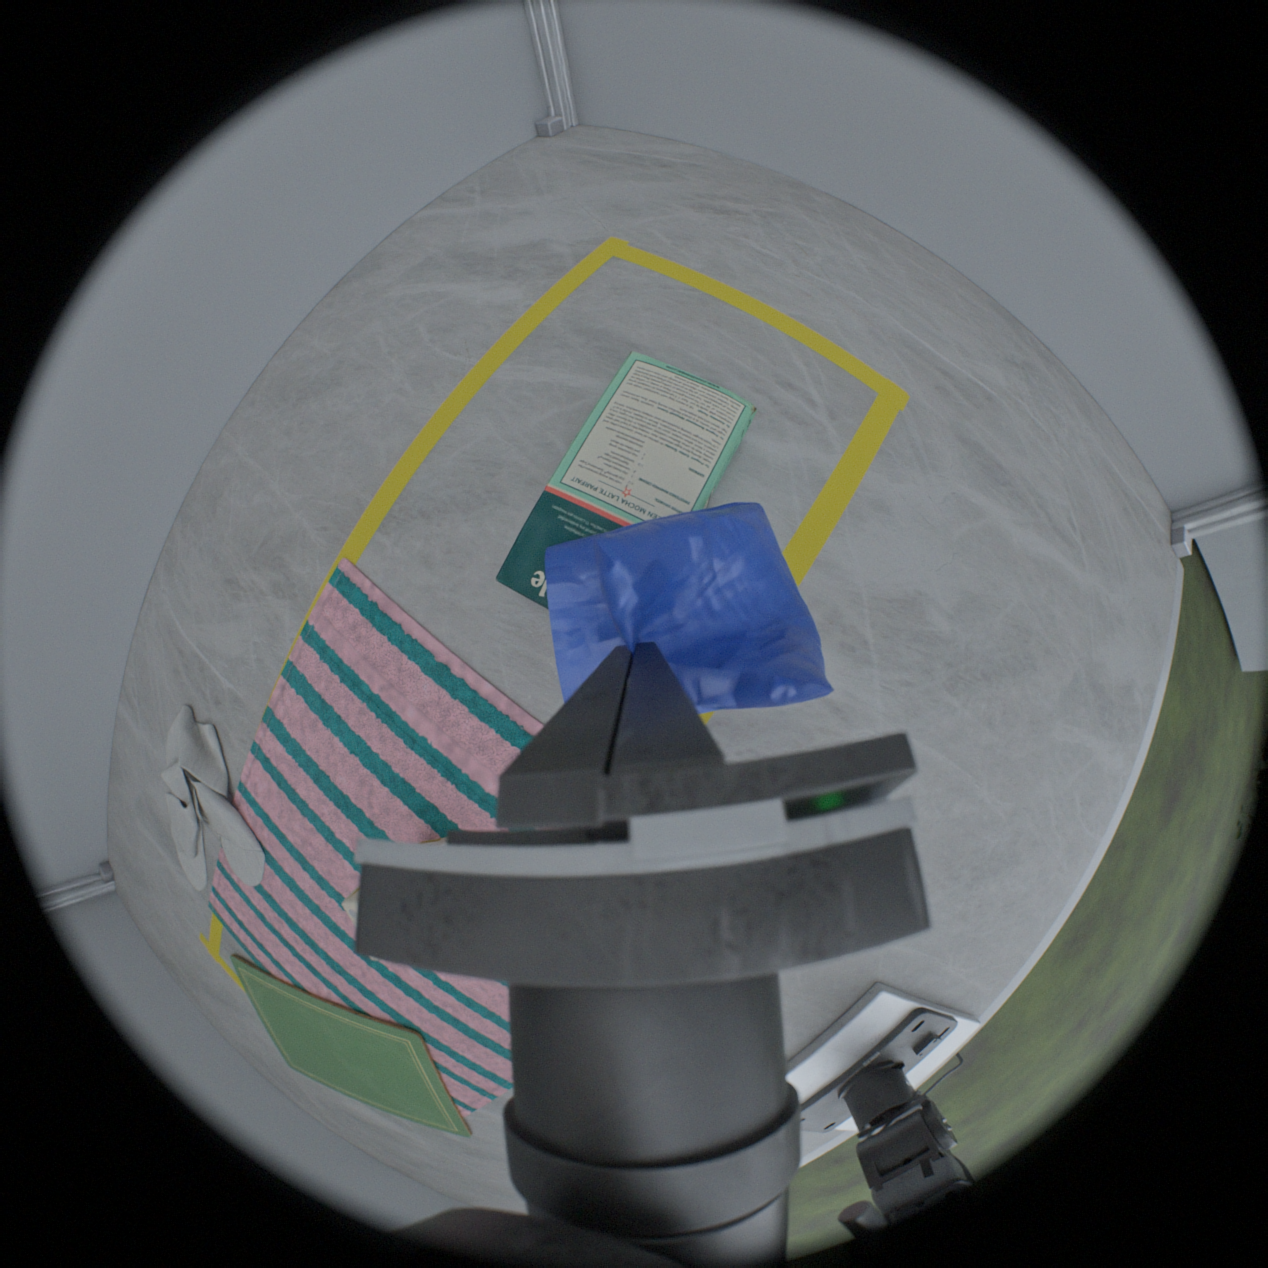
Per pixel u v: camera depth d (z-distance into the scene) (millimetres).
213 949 281
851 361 291
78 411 133
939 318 292
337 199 241
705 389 247
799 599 204
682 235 310
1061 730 258
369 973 270
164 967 282
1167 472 232
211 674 303
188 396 257
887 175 239
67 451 140
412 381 310
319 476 309
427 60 140
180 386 240
